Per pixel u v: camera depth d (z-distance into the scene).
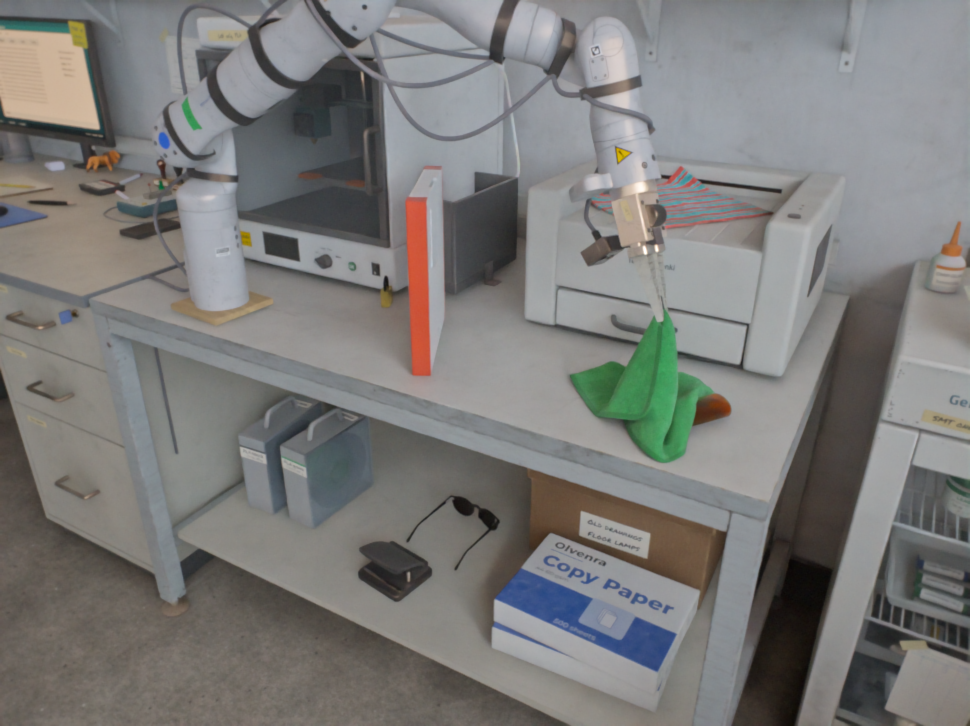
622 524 1.447
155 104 2.188
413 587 1.471
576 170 1.296
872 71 1.289
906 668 1.162
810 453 1.544
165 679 1.531
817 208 1.088
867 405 1.506
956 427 0.986
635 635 1.246
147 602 1.721
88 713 1.458
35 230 1.744
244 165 1.514
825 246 1.211
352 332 1.251
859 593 1.140
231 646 1.610
